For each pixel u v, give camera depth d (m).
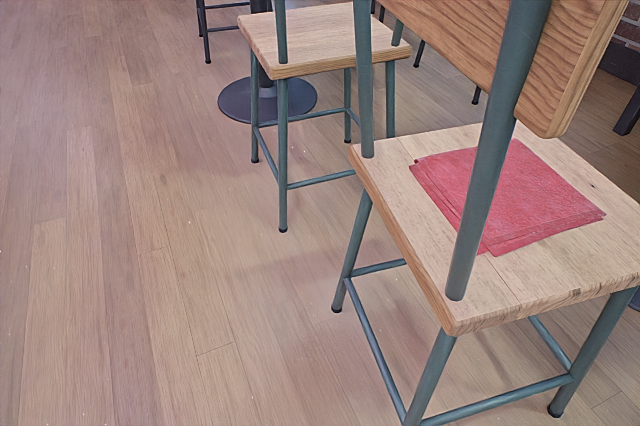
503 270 0.445
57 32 2.141
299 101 1.579
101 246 1.074
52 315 0.925
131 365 0.840
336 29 0.950
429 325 0.905
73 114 1.550
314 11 1.038
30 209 1.176
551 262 0.453
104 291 0.972
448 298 0.419
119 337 0.886
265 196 1.213
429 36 0.328
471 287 0.429
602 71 1.798
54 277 1.002
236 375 0.825
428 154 0.598
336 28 0.954
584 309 0.933
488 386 0.808
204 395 0.797
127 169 1.308
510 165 0.567
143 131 1.465
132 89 1.691
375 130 1.466
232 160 1.340
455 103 1.602
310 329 0.898
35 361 0.847
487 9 0.257
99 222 1.137
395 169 0.573
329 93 1.662
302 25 0.968
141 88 1.697
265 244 1.077
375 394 0.797
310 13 1.027
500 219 0.492
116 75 1.783
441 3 0.303
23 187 1.245
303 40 0.904
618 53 1.723
